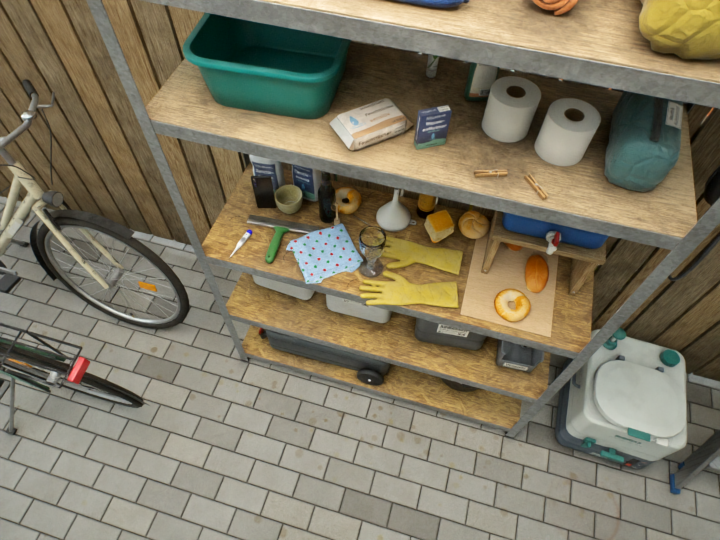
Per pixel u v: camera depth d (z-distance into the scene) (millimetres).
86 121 2090
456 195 1129
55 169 2471
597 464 2177
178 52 1664
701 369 2275
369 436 2223
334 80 1187
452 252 1683
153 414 2261
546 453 2196
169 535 2002
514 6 879
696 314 1983
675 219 1068
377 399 2320
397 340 1967
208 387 2333
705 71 787
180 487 2098
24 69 1941
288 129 1199
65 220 1994
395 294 1593
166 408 2276
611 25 852
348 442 2208
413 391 2233
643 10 775
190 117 1217
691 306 1970
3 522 2016
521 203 1094
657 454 1965
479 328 1562
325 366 2290
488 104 1158
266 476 2126
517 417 2177
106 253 2204
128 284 2627
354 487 2108
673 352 2045
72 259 2706
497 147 1177
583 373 2069
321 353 2189
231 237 1725
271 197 1750
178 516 2040
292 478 2123
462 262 1684
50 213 2029
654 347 2089
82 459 2152
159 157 1319
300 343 2170
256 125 1205
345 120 1152
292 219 1771
